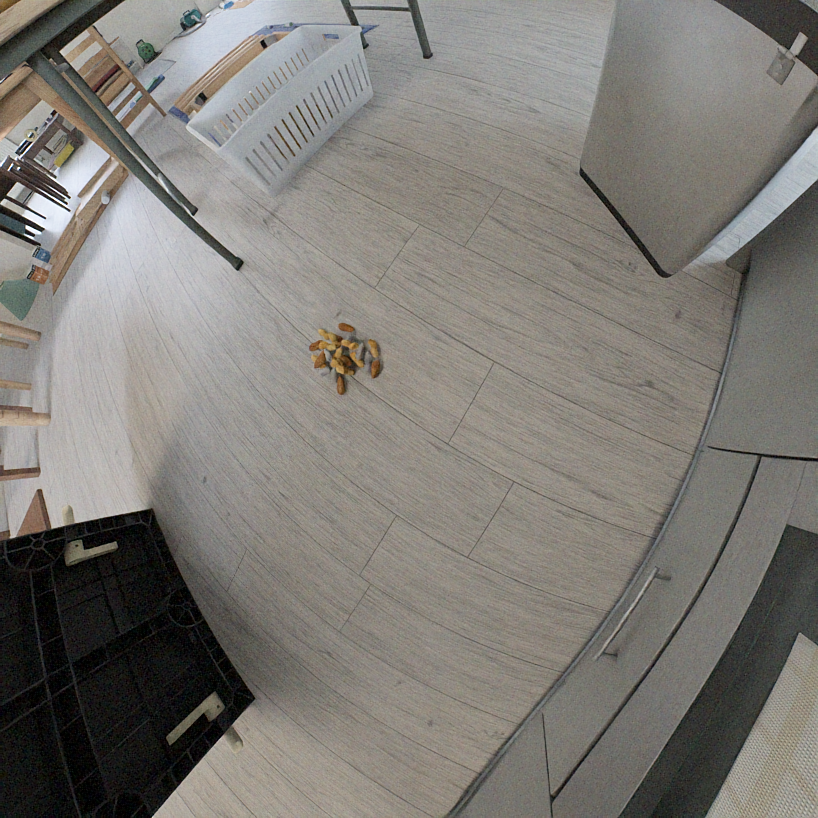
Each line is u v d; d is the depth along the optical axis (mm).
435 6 1372
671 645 178
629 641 233
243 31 1648
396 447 543
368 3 1491
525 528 474
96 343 570
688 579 250
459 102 966
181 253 742
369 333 646
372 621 355
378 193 809
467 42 1156
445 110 950
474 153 862
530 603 396
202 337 623
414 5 879
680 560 293
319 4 1623
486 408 581
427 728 218
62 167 1292
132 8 1606
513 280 697
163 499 398
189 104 1104
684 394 578
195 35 2050
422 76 1047
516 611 387
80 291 664
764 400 347
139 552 276
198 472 459
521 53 1104
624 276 698
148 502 380
